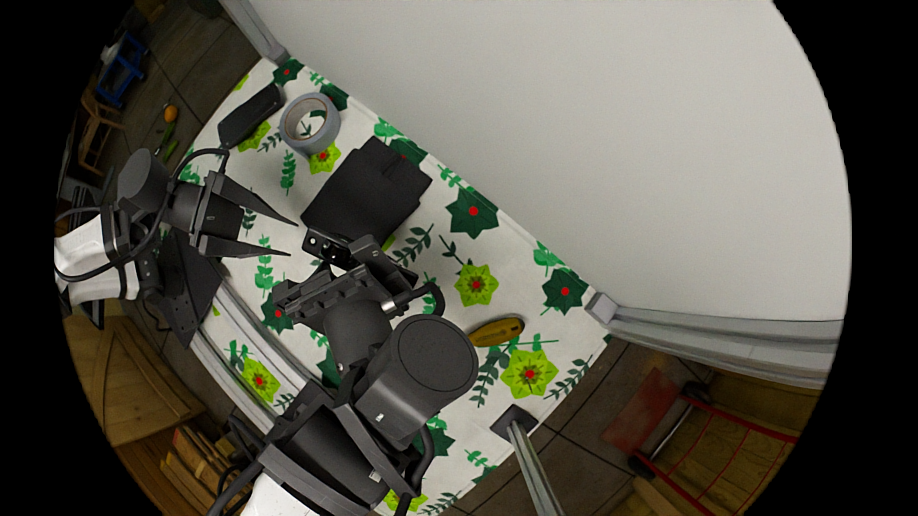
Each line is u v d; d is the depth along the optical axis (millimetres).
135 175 220
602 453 1264
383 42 307
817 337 100
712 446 929
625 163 216
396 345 188
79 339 631
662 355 1316
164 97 1518
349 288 265
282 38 526
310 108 583
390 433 186
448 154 509
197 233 278
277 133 591
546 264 559
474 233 565
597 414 1292
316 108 589
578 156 258
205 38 1568
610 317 512
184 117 1486
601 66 156
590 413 1293
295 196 576
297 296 267
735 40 72
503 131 318
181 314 495
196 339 505
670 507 831
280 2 353
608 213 299
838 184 52
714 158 139
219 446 895
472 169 491
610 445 1269
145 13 1513
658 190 209
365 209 561
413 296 290
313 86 602
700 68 103
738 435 812
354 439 182
